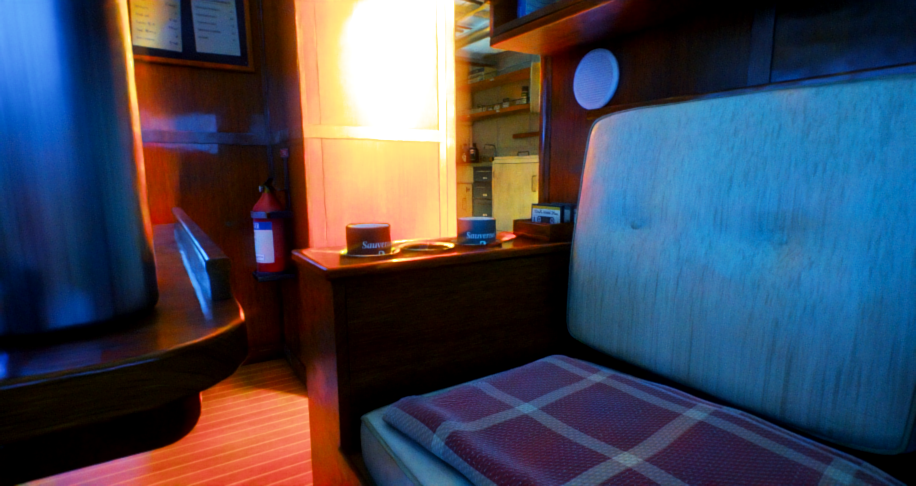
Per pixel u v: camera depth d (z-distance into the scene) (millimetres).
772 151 636
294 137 1657
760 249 651
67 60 216
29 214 214
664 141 771
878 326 550
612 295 849
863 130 563
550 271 991
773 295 629
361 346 789
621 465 537
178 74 1803
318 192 1645
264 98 1966
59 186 219
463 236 971
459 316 885
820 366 590
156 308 275
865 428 565
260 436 1504
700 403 676
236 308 274
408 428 627
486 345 928
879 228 549
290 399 1749
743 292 659
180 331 235
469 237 964
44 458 714
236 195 1964
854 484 512
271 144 1973
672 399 687
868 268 555
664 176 764
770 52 747
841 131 579
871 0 641
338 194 1682
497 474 509
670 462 541
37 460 710
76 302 228
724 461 545
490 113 4998
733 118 682
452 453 558
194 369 221
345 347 775
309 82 1580
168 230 659
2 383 180
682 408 661
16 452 696
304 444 1458
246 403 1721
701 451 564
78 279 228
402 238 1836
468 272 882
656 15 846
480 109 5210
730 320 672
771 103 643
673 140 757
